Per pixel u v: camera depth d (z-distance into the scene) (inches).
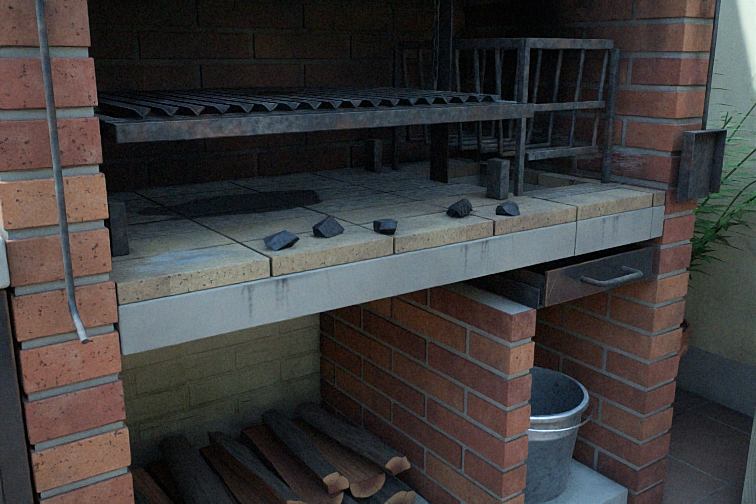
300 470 65.64
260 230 47.38
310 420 71.56
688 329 84.63
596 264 58.54
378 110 48.43
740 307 88.03
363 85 68.19
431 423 65.45
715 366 91.85
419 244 47.04
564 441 65.35
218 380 74.26
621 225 58.71
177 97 50.81
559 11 67.95
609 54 64.40
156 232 46.90
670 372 67.62
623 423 68.66
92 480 37.86
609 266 59.58
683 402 92.52
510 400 56.56
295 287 42.23
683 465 78.27
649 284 64.15
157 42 60.41
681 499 72.26
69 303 33.79
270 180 66.53
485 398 58.82
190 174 64.43
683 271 65.76
